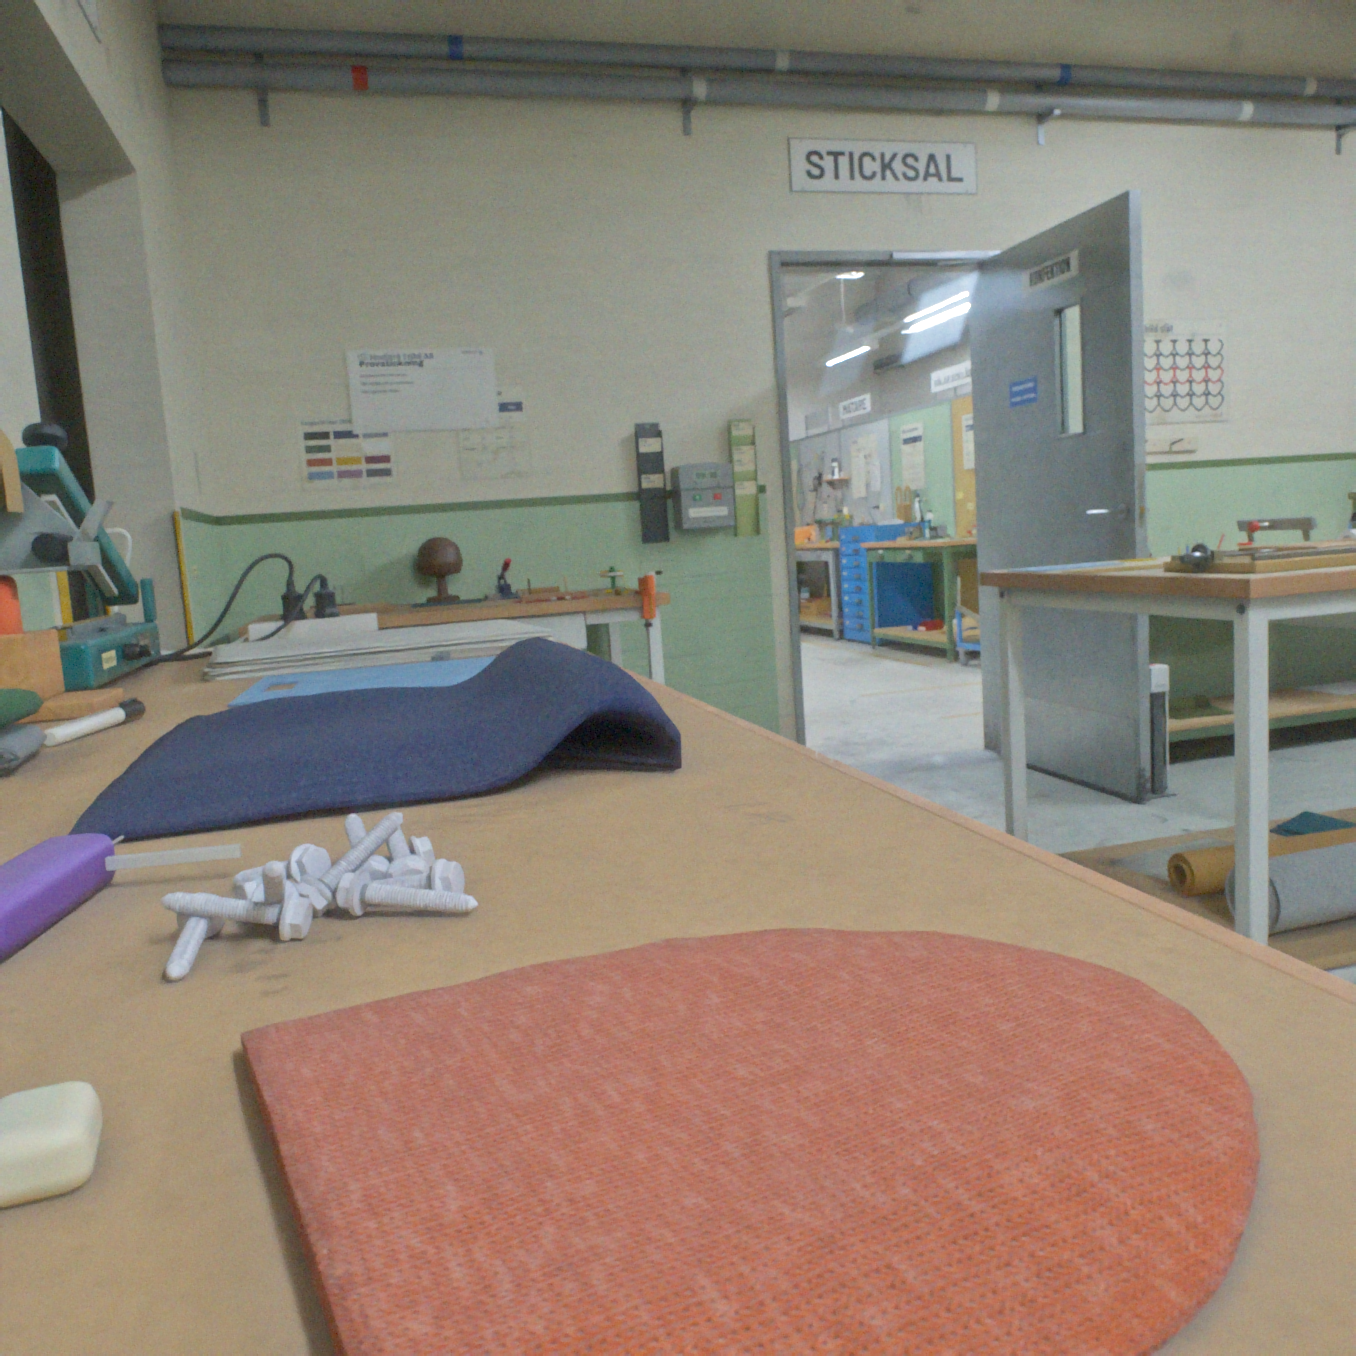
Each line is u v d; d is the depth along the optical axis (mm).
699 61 4101
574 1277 192
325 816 603
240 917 405
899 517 9749
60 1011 355
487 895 446
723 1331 178
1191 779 4250
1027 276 4274
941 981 310
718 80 4122
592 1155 232
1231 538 5024
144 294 3035
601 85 4013
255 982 369
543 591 4130
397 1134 245
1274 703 4758
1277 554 2041
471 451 4125
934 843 476
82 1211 242
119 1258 224
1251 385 4970
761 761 670
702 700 4457
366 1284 195
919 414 9591
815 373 16789
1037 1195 210
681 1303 184
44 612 1768
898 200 4456
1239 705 2023
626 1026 292
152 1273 219
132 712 1032
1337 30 4901
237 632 3983
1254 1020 294
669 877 454
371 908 439
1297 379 5030
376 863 452
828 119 4348
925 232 4499
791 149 4317
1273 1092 258
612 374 4233
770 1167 223
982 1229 201
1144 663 3877
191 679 1406
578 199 4135
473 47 3887
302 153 3877
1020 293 4330
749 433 4361
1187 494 4941
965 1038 275
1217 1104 241
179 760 751
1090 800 4046
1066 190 4641
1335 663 5245
